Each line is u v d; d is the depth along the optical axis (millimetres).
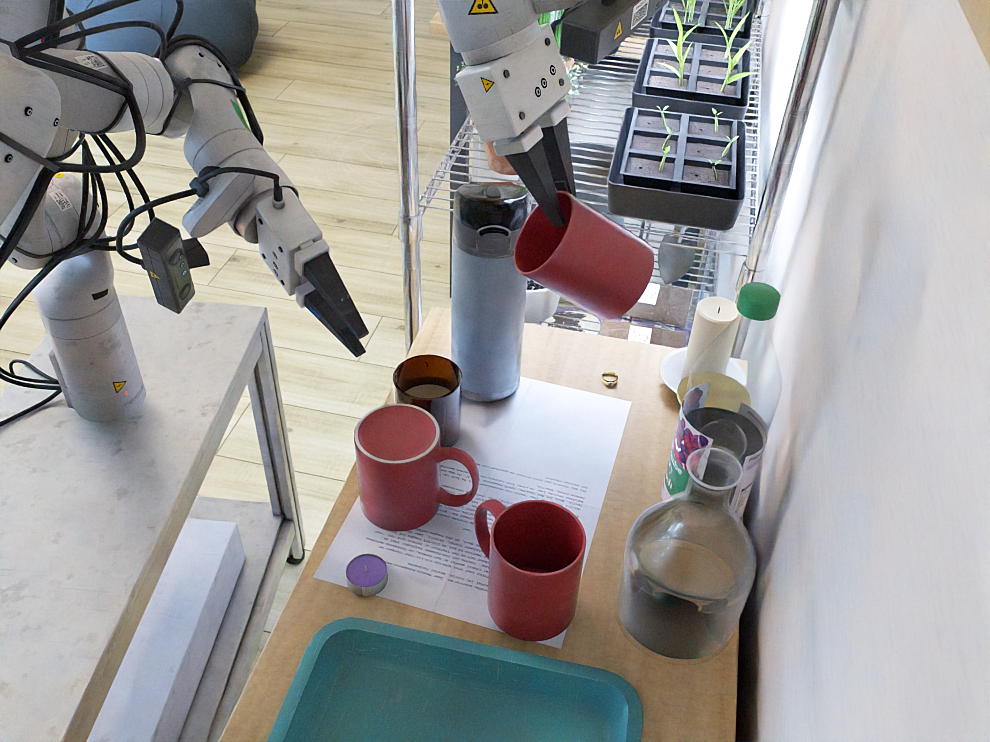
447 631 792
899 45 682
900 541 474
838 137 869
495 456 955
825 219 859
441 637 753
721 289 1948
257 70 3540
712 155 1171
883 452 533
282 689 745
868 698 479
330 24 3939
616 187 1108
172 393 1234
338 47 3746
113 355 1136
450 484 922
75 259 1079
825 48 885
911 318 525
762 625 808
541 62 736
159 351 1300
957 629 380
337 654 756
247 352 1316
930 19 605
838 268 758
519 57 713
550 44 745
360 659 762
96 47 3185
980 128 465
